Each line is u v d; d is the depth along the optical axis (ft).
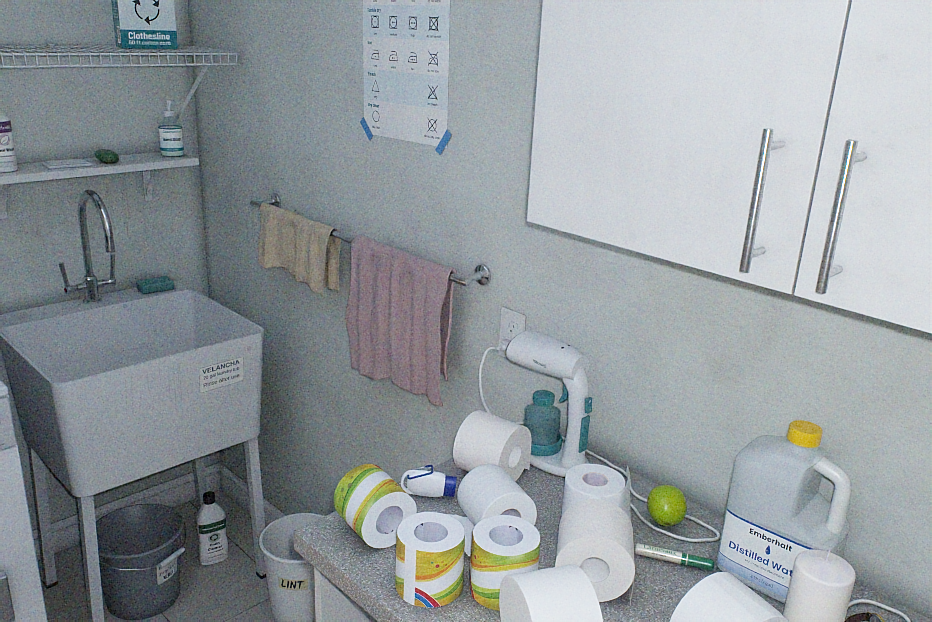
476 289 6.005
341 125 6.764
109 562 7.605
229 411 7.604
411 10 5.855
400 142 6.268
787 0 2.966
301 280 7.227
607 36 3.547
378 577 4.153
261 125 7.664
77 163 7.483
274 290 8.156
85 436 6.671
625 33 3.479
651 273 4.865
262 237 7.570
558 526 4.635
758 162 3.029
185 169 8.643
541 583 3.509
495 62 5.395
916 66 2.711
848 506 4.288
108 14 7.680
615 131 3.623
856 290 3.011
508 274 5.732
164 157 8.105
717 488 4.855
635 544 4.509
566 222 3.937
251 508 8.300
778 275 3.218
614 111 3.604
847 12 2.839
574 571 3.603
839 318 4.107
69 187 7.875
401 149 6.277
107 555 7.554
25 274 7.818
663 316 4.869
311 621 7.857
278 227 7.338
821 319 4.176
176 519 8.235
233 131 8.064
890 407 4.020
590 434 5.498
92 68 7.716
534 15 5.079
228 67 7.870
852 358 4.103
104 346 8.089
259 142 7.756
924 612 4.117
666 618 3.965
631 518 4.741
